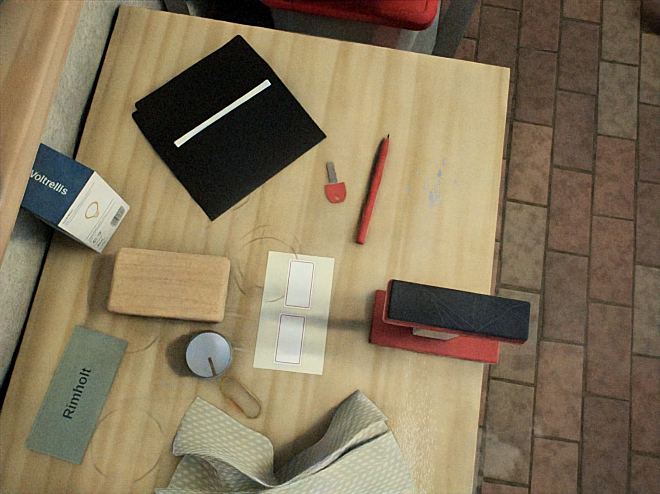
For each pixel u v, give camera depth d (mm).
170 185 662
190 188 659
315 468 539
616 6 1788
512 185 1626
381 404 611
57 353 611
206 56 689
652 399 1493
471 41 1736
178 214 654
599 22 1774
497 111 702
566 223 1604
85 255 638
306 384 613
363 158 680
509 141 1662
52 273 631
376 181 663
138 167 666
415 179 676
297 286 638
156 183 662
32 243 615
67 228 549
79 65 667
